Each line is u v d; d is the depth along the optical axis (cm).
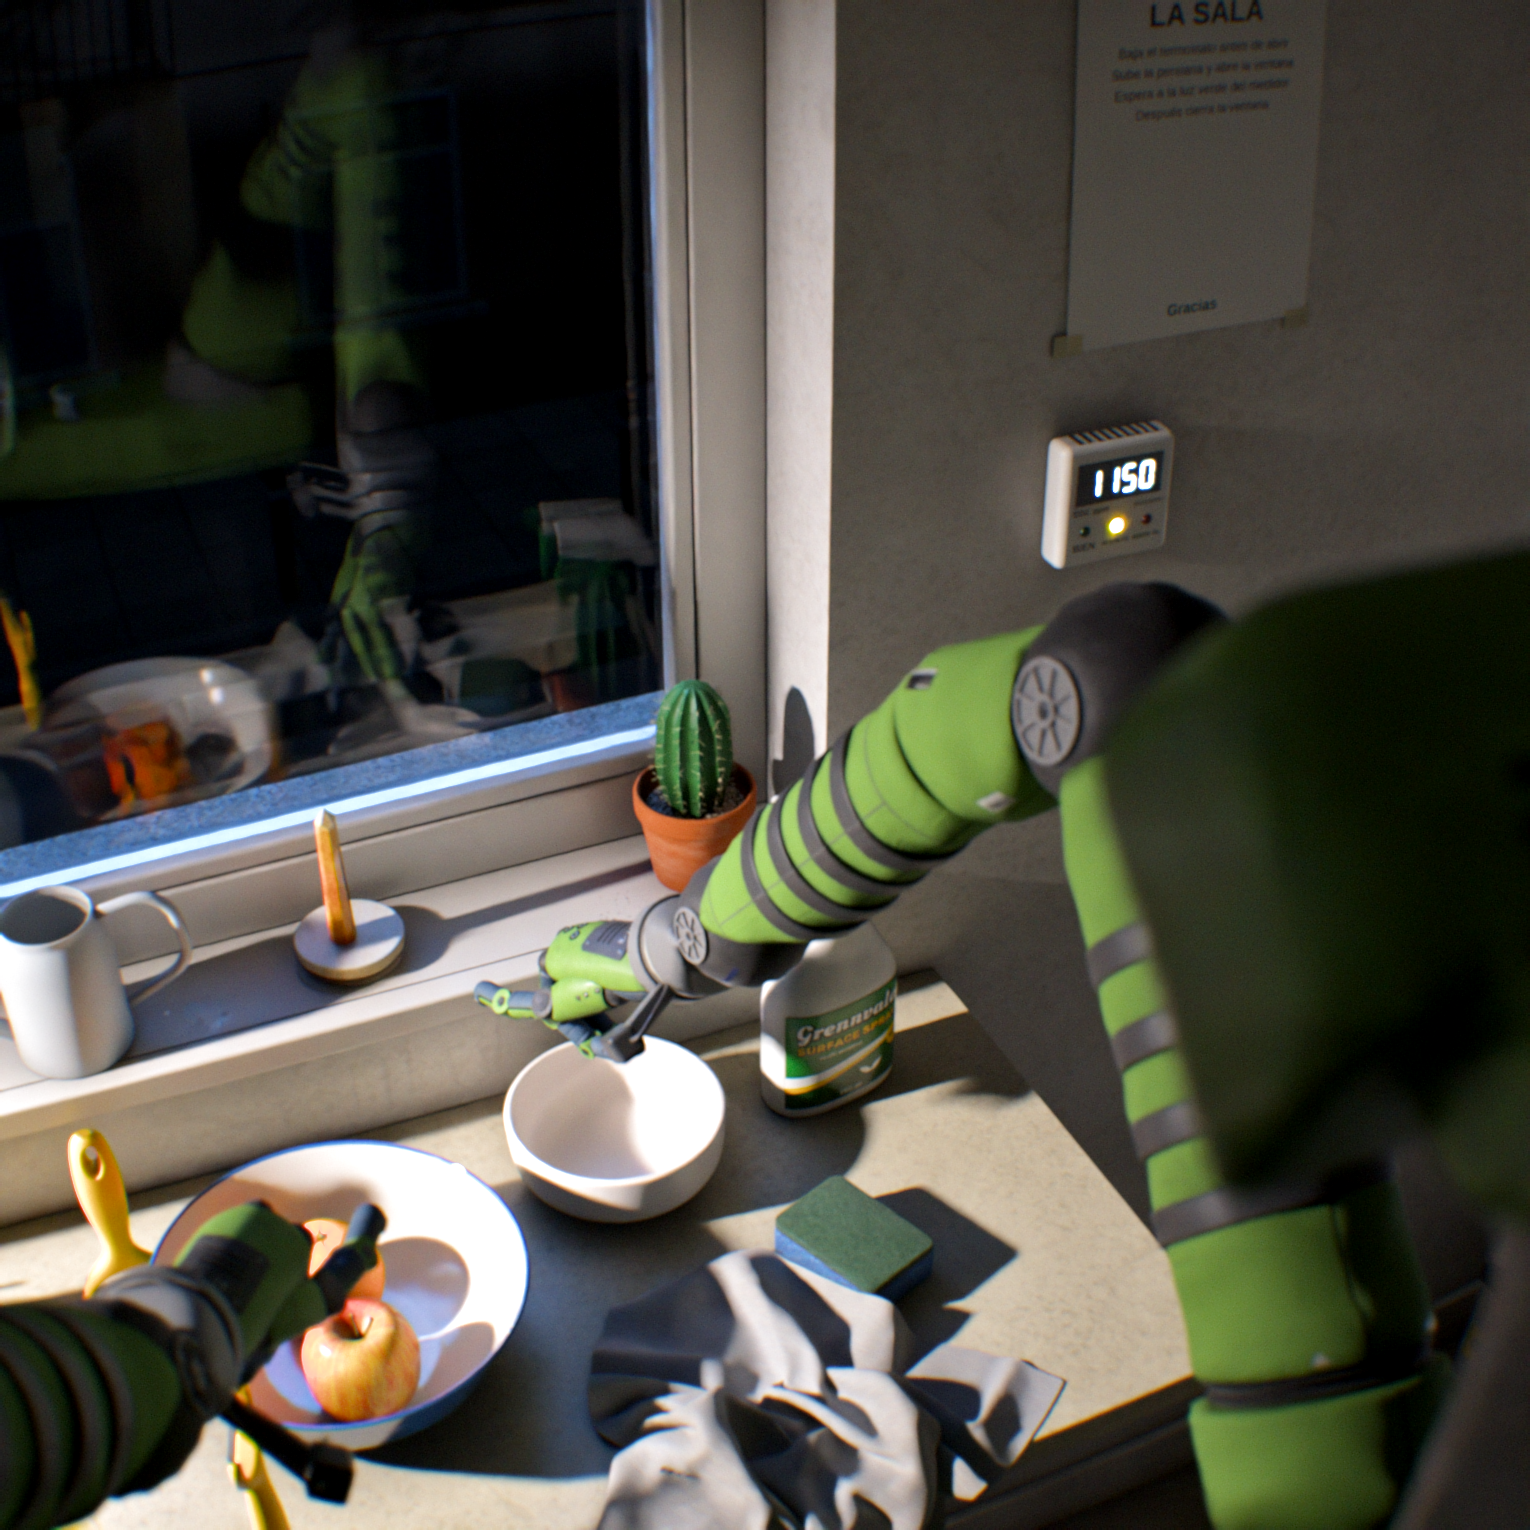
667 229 129.0
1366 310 143.7
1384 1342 69.4
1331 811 24.9
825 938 105.8
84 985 127.3
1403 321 145.8
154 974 140.1
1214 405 142.4
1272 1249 70.9
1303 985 25.4
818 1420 122.3
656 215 129.5
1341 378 146.1
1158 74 125.3
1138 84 125.2
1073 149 126.2
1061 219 128.7
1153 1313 129.3
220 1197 128.6
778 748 152.7
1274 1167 28.1
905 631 141.4
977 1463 119.1
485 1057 146.0
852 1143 143.7
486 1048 145.5
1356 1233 70.9
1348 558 156.4
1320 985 25.1
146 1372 63.3
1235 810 26.3
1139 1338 127.6
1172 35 124.1
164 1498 116.1
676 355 134.3
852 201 121.8
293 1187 131.6
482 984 132.1
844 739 97.1
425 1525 115.4
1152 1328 128.2
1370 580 26.2
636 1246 135.4
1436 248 143.3
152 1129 136.7
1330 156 134.8
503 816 147.9
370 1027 136.8
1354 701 25.0
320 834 134.9
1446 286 145.8
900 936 157.1
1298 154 133.3
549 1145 142.4
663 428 138.0
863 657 141.1
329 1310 85.9
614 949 123.0
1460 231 143.5
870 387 129.6
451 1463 119.5
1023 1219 137.0
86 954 127.0
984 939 161.3
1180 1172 73.7
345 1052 140.3
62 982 126.1
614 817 152.3
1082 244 130.1
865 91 118.0
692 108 124.7
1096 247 130.7
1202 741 26.8
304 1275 84.9
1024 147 124.6
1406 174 138.4
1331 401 146.9
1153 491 140.6
